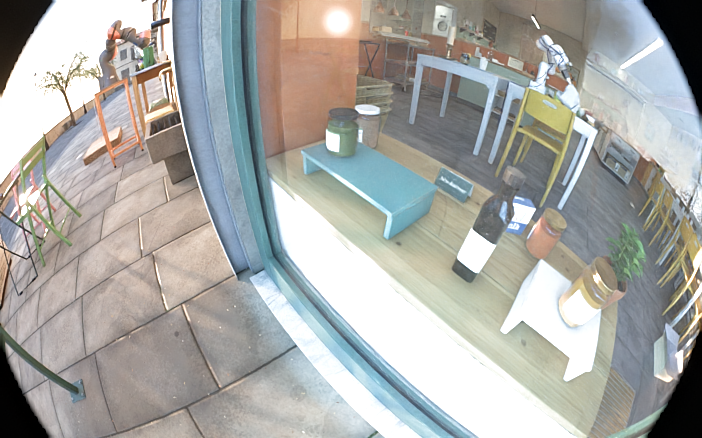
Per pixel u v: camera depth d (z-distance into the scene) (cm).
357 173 52.1
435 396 47.4
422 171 68.5
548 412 20.6
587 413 15.8
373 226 50.7
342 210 53.9
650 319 55.4
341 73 70.6
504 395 28.5
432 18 344.9
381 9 281.8
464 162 181.0
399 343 49.3
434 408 47.8
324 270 63.4
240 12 33.6
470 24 401.2
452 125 249.0
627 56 139.0
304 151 58.7
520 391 25.5
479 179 163.3
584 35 216.6
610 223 140.6
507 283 40.5
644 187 278.4
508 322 31.5
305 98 68.2
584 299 21.9
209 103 49.7
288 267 80.8
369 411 59.6
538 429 22.4
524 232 51.7
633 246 24.4
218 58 43.9
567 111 97.7
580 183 192.7
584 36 221.8
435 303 37.8
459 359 35.2
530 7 299.0
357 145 62.4
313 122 75.6
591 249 113.5
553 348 28.8
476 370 32.5
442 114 262.9
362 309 55.9
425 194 48.2
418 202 48.0
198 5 32.4
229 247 86.3
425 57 181.2
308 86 66.2
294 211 62.1
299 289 74.8
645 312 62.2
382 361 58.9
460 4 357.6
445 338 36.1
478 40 479.9
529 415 24.2
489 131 255.8
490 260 44.9
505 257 45.5
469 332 33.6
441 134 221.8
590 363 18.9
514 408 27.1
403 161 72.0
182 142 124.0
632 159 219.9
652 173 236.4
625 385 34.7
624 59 165.2
